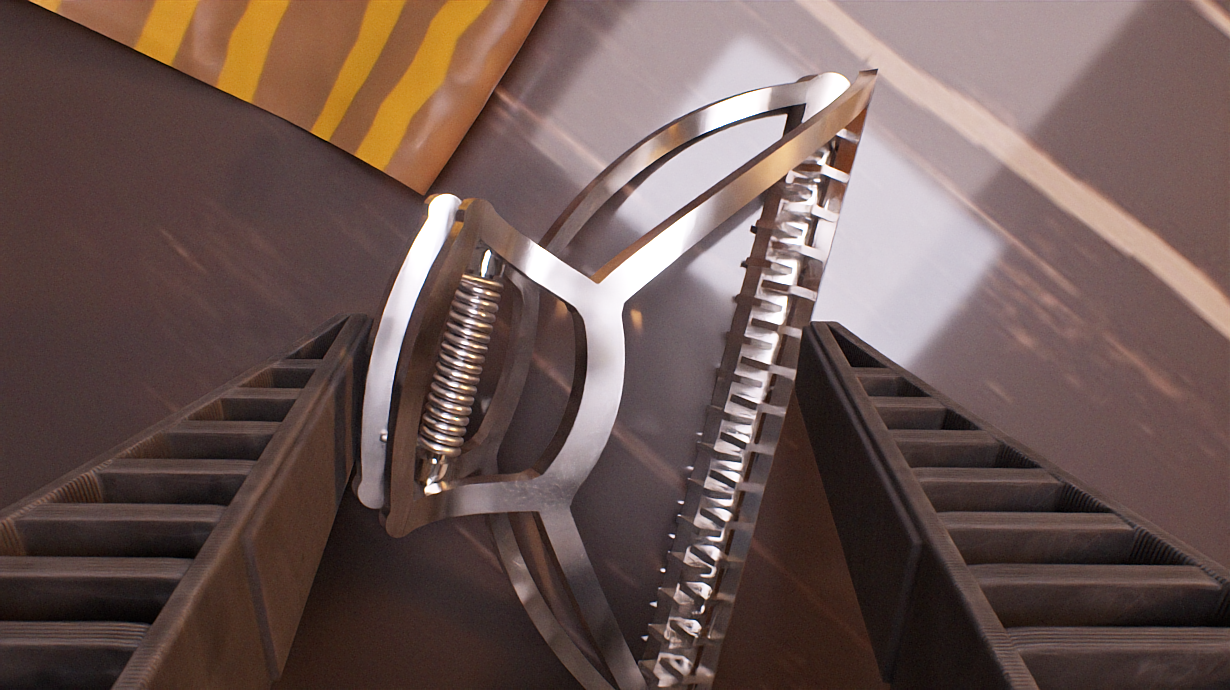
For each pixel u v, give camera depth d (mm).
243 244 152
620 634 114
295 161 151
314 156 151
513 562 141
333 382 109
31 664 69
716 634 137
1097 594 79
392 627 153
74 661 69
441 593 152
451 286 106
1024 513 87
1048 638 72
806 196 139
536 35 149
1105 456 146
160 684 67
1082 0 145
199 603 74
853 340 123
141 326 153
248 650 84
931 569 82
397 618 153
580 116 149
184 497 91
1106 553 87
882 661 92
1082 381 146
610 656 114
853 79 147
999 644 71
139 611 77
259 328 152
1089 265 146
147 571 76
